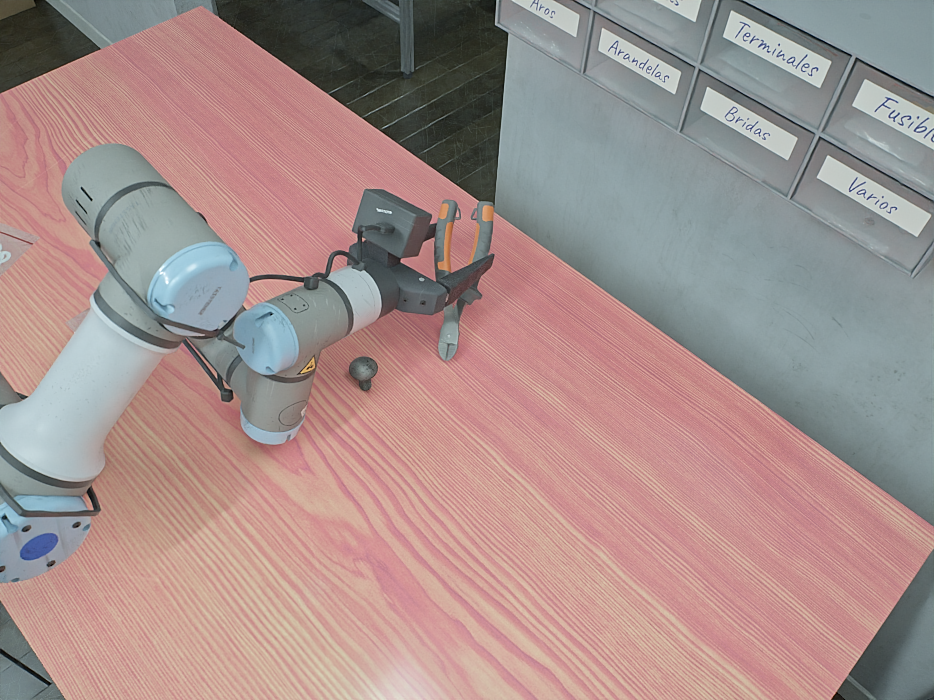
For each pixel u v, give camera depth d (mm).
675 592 775
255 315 693
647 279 1265
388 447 862
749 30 733
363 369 866
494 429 879
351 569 780
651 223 1188
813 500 839
